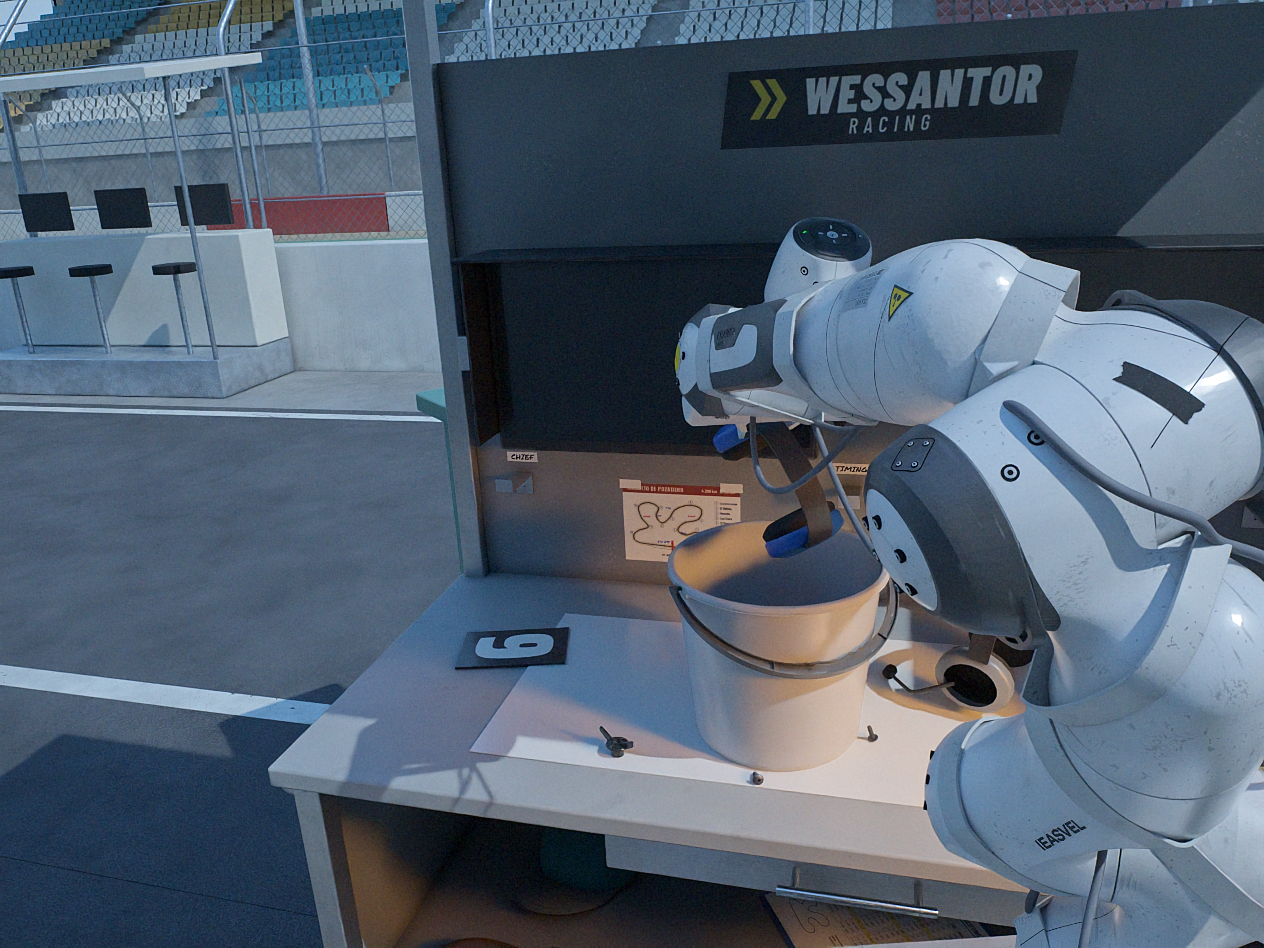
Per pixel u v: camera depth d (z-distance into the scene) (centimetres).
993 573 43.1
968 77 134.1
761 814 111.7
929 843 105.7
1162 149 130.8
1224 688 42.0
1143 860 60.4
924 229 142.1
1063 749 52.2
